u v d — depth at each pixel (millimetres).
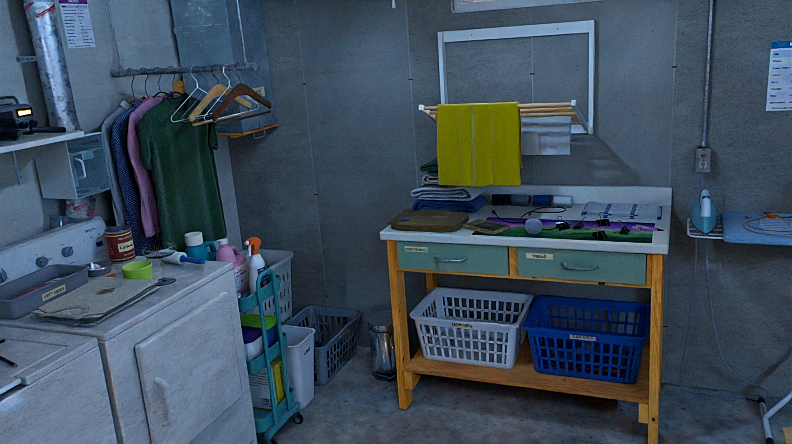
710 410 3144
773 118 2913
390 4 3392
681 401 3229
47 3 2651
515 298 3438
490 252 2916
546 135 3071
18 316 2331
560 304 3357
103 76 3110
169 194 3018
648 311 3127
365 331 3975
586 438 2997
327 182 3800
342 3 3484
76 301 2373
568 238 2794
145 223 2989
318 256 3955
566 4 3091
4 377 1923
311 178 3831
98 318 2252
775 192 2986
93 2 3048
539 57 3196
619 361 2960
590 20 3050
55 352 2061
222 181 3939
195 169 3153
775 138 2930
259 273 3026
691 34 2940
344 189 3772
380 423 3220
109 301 2338
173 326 2403
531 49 3199
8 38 2677
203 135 3203
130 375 2268
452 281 3678
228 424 2780
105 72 3120
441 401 3368
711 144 3027
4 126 2410
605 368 3052
